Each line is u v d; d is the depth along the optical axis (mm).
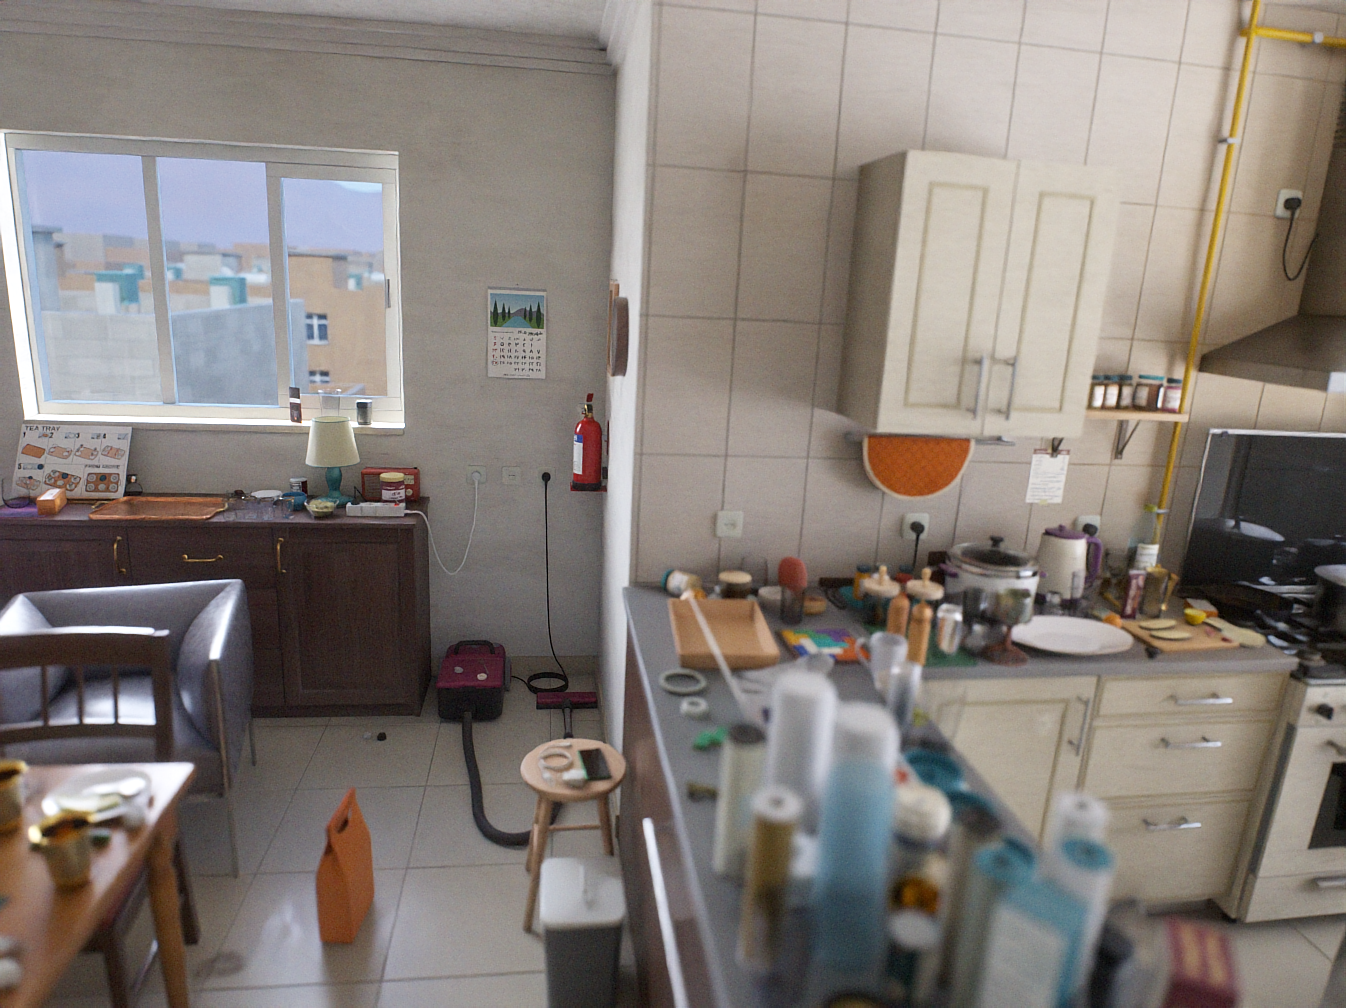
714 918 1251
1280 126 2519
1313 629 2581
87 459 3360
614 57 3211
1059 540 2567
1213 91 2462
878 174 2237
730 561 2629
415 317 3497
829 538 2656
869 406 2284
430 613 3833
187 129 3200
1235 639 2409
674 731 1772
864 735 1253
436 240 3432
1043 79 2385
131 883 1874
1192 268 2596
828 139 2346
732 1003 1101
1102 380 2529
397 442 3617
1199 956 1000
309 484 3610
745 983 1135
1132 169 2489
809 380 2516
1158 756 2335
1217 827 2435
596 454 3471
